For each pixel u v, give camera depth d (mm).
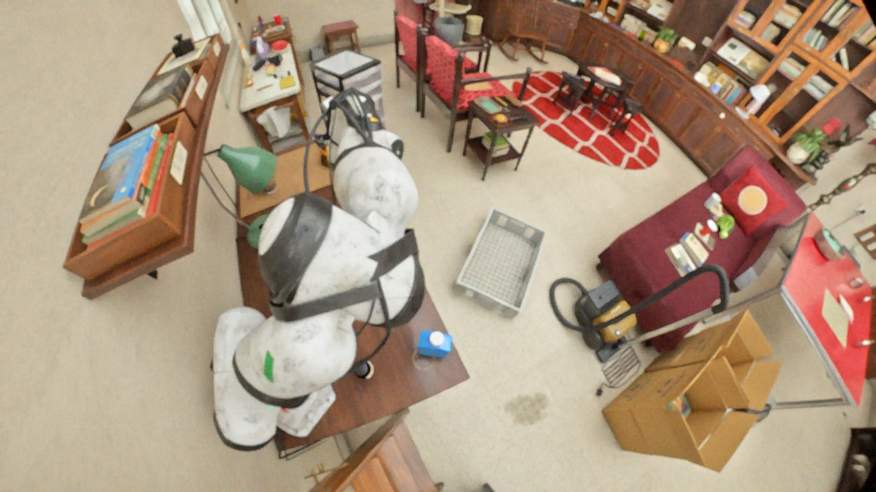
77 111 277
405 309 323
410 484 750
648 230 1407
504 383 1378
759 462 944
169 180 301
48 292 195
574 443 1191
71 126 264
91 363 229
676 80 2258
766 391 718
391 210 321
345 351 278
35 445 119
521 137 2414
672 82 2315
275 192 1038
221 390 340
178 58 547
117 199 247
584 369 1403
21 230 171
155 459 260
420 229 1861
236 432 321
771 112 1537
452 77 1755
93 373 226
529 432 1238
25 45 166
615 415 1158
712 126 2088
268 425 355
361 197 311
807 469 826
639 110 2174
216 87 534
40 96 201
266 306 808
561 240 1851
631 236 1385
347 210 334
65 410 167
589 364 1417
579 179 2174
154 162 318
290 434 622
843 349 682
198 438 373
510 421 1272
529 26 3468
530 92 2875
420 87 2312
